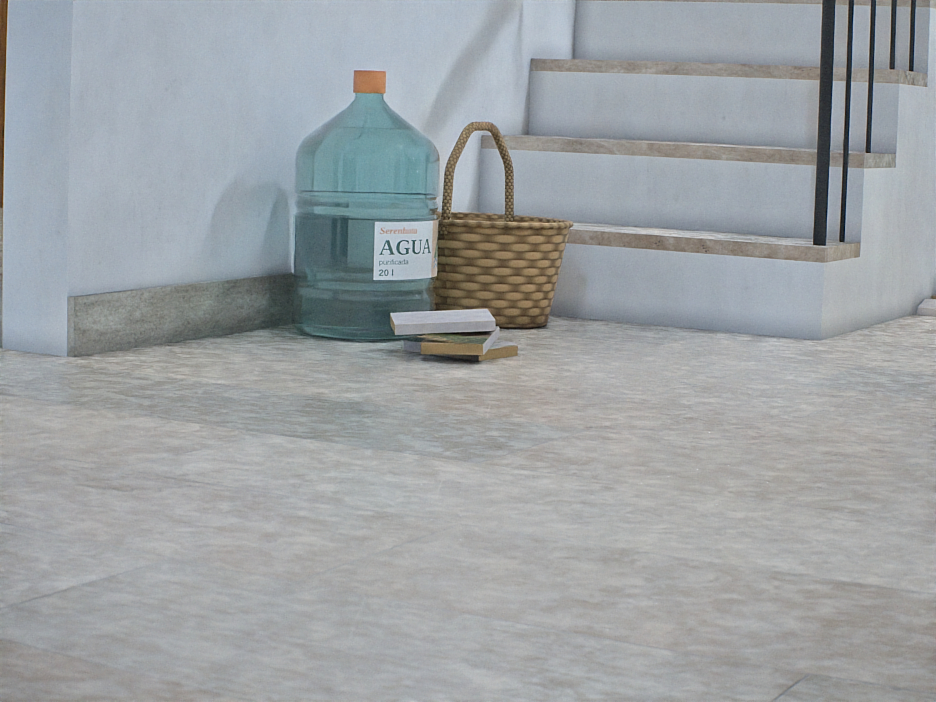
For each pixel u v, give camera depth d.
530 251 3.613
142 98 3.178
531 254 3.616
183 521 1.907
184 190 3.305
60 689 1.341
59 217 3.051
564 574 1.745
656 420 2.632
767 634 1.556
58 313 3.071
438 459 2.293
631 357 3.292
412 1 3.909
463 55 4.114
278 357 3.147
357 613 1.587
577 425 2.570
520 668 1.445
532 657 1.475
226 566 1.729
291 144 3.579
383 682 1.397
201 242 3.363
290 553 1.790
